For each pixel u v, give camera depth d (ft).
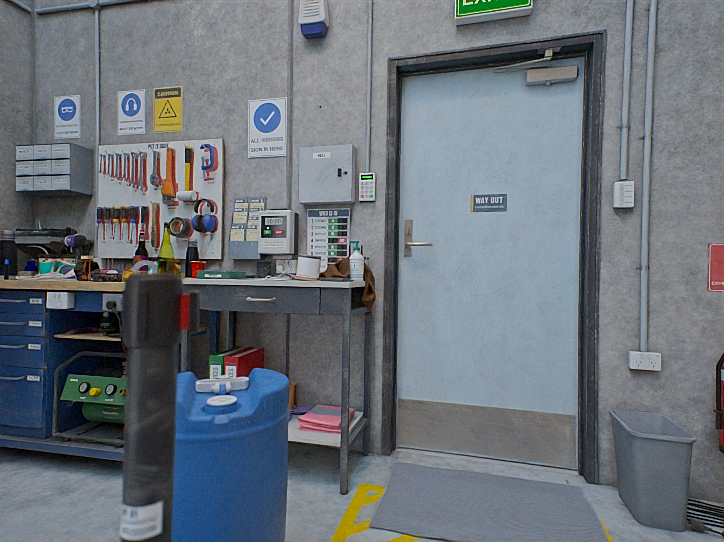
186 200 7.936
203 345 8.133
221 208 7.923
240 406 3.408
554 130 6.905
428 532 5.058
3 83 8.603
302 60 7.661
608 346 6.396
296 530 5.115
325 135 7.543
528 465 6.936
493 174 7.133
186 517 3.085
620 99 6.385
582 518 5.462
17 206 8.838
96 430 7.042
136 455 1.842
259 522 3.295
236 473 3.169
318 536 5.006
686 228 6.164
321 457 7.099
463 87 7.268
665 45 6.254
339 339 7.452
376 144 7.308
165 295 1.868
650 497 5.373
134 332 1.831
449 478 6.410
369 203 7.332
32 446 6.651
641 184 6.306
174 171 8.178
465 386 7.223
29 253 8.630
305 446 7.536
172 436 1.937
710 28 6.125
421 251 7.425
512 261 7.047
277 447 3.458
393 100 7.219
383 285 7.260
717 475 6.064
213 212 7.963
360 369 7.352
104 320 7.445
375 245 7.300
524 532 5.139
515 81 7.060
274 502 3.430
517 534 5.095
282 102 7.739
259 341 7.840
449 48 7.012
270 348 7.783
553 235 6.894
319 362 7.543
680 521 5.311
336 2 7.506
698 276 6.125
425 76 7.431
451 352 7.285
